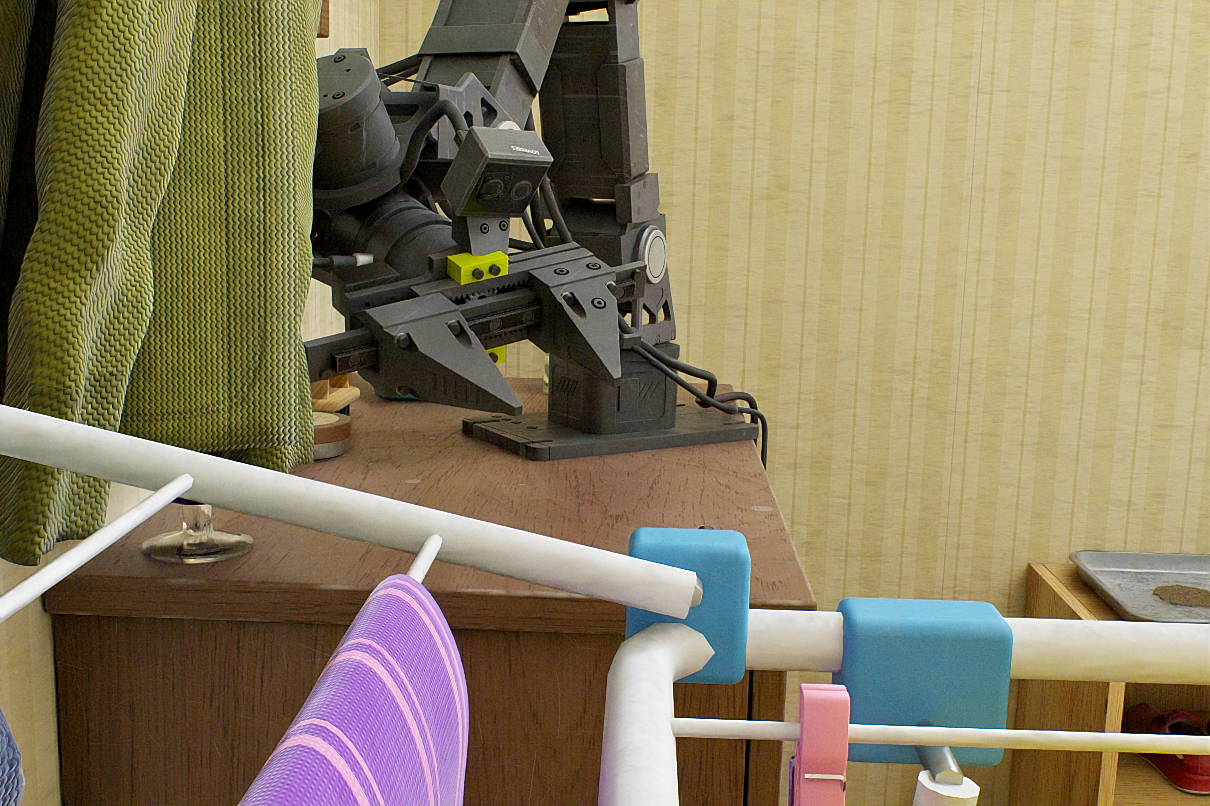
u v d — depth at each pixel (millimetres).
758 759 723
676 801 267
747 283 1583
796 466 1619
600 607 696
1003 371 1592
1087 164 1547
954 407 1601
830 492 1623
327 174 733
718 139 1555
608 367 682
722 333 1594
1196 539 1620
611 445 1029
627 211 1009
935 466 1614
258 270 531
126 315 479
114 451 335
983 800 1685
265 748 728
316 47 1258
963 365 1592
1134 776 1448
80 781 735
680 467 992
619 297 753
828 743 293
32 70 470
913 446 1610
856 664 353
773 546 792
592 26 977
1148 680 359
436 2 1538
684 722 298
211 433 531
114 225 434
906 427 1607
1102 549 1625
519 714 721
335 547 766
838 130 1549
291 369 545
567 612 697
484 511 853
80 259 431
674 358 1058
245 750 729
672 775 273
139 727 728
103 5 417
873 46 1532
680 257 1580
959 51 1530
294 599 701
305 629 716
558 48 995
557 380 1089
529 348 1604
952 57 1531
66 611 706
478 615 699
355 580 707
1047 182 1552
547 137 1020
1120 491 1612
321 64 742
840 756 293
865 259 1574
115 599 704
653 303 1062
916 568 1636
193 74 505
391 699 239
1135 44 1523
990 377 1593
